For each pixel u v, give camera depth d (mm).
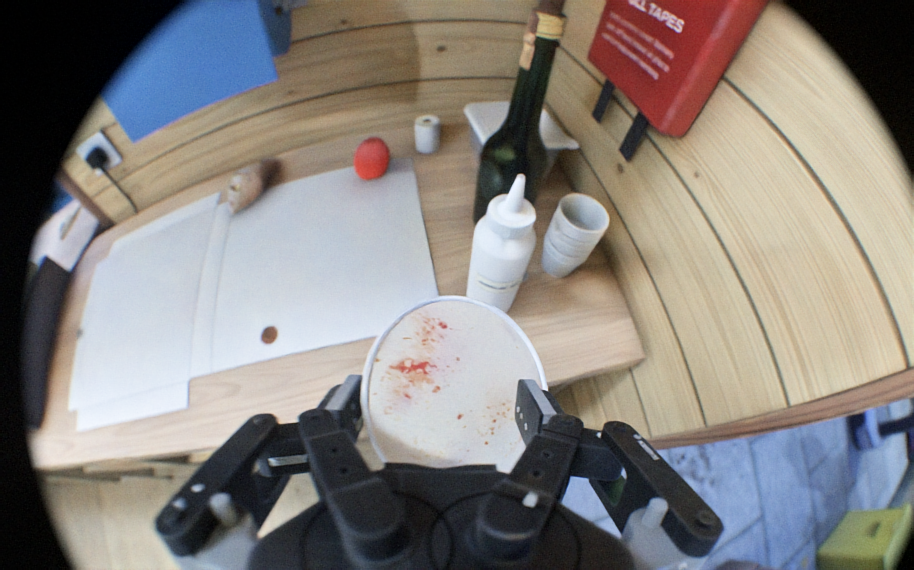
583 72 360
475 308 159
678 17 151
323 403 118
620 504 90
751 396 251
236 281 380
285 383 349
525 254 282
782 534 1235
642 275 392
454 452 138
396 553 54
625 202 384
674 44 172
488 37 390
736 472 1337
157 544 897
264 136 447
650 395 423
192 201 424
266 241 405
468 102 522
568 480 108
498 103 408
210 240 397
